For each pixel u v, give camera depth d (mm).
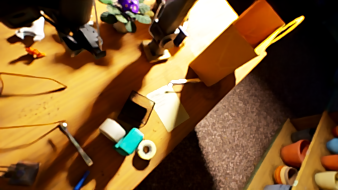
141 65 644
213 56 625
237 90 2122
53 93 500
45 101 486
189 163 1589
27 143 442
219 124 1856
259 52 553
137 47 661
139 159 539
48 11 299
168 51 714
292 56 2910
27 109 464
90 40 293
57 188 438
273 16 650
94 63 575
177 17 467
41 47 525
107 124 470
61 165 456
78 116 508
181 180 1505
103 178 485
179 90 677
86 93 536
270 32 689
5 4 215
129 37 660
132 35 668
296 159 1752
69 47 290
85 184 464
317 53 3310
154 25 540
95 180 476
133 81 612
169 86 663
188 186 1516
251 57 533
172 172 1501
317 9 3736
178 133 620
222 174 1689
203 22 857
